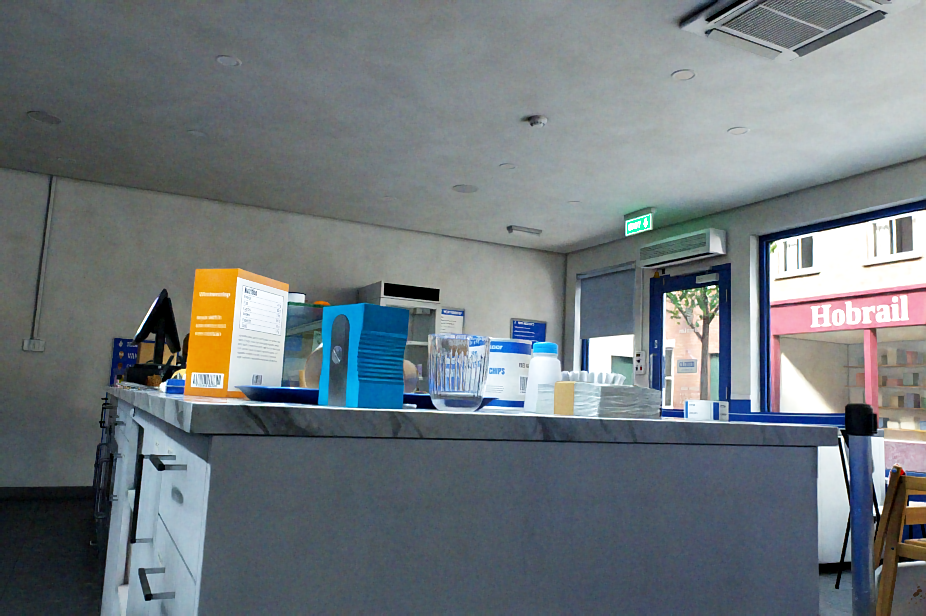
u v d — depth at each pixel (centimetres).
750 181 540.9
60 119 476.8
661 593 95.3
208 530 71.7
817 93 388.5
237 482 73.4
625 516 93.9
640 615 93.5
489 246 787.5
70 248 609.4
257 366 132.6
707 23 314.3
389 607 79.0
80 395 602.4
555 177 552.8
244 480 73.7
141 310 629.0
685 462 99.1
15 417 580.8
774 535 105.1
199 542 73.2
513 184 575.5
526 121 445.6
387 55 367.8
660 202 606.7
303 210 688.0
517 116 438.5
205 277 128.9
